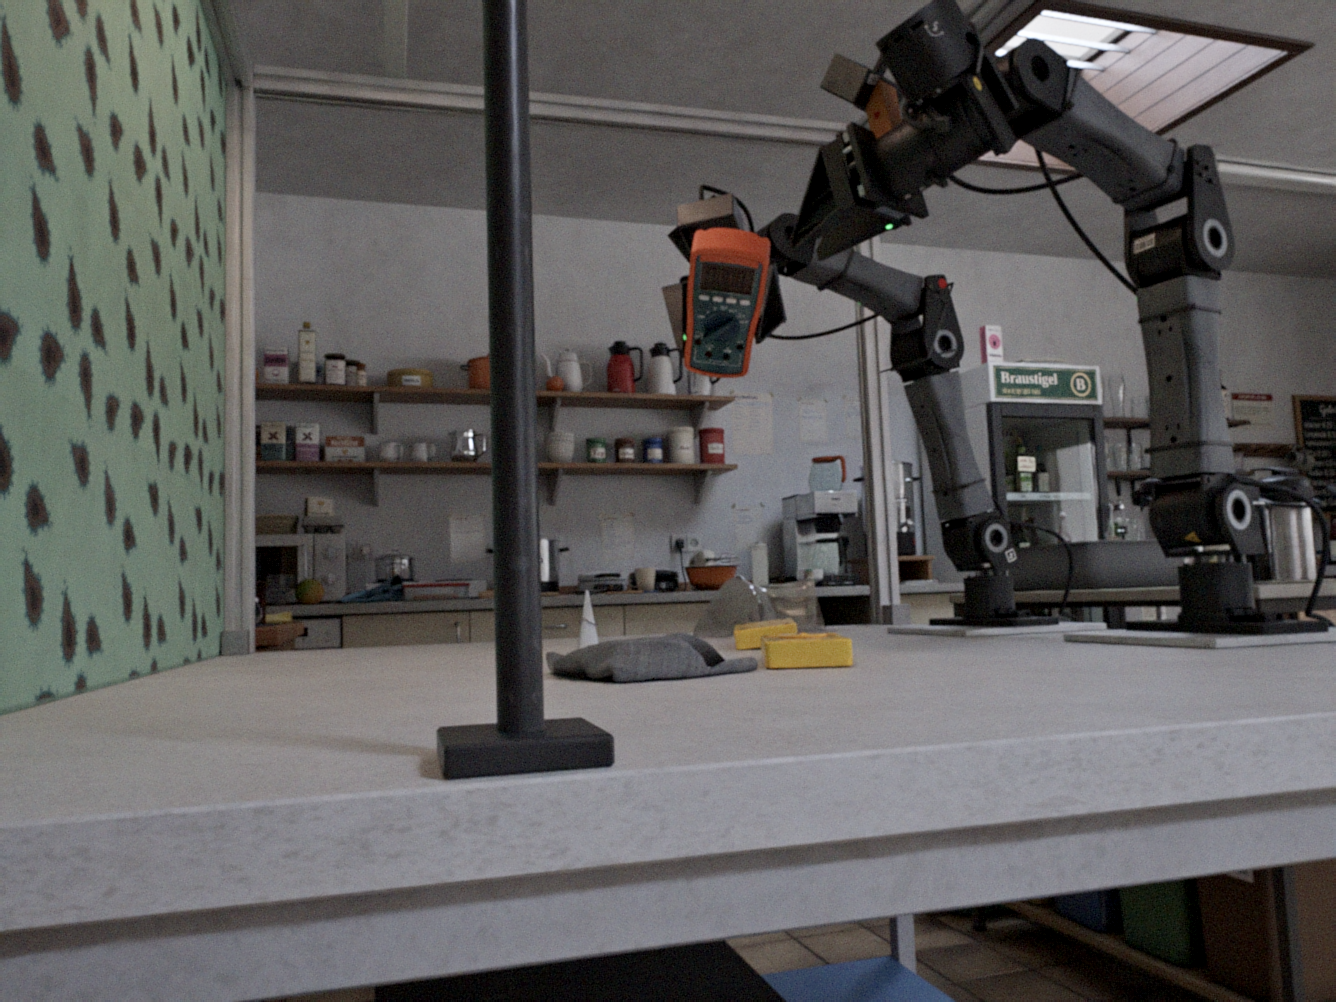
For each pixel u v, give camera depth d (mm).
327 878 323
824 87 935
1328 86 3691
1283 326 5941
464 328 4486
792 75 3474
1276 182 4396
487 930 345
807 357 4983
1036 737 398
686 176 4273
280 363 4077
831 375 5013
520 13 403
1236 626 913
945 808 384
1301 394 5932
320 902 331
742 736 430
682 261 4832
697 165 4169
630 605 3991
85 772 395
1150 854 417
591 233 4708
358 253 4379
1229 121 3944
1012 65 889
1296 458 5716
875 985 1663
